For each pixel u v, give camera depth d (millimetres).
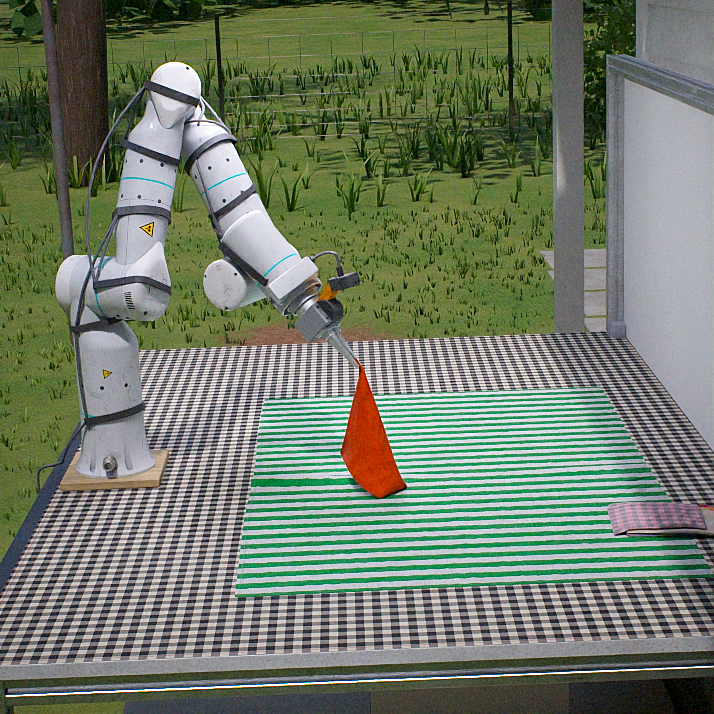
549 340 4060
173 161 3011
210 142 3069
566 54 5049
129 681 2310
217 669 2296
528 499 2888
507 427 3330
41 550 2736
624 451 3140
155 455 3183
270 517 2849
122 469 3057
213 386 3750
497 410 3456
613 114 3953
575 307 5256
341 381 3748
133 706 3434
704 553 2601
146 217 2979
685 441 3191
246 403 3595
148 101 3028
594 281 8750
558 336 4098
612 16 15403
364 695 3441
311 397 3619
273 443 3285
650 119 3619
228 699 3449
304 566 2613
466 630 2343
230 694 2317
